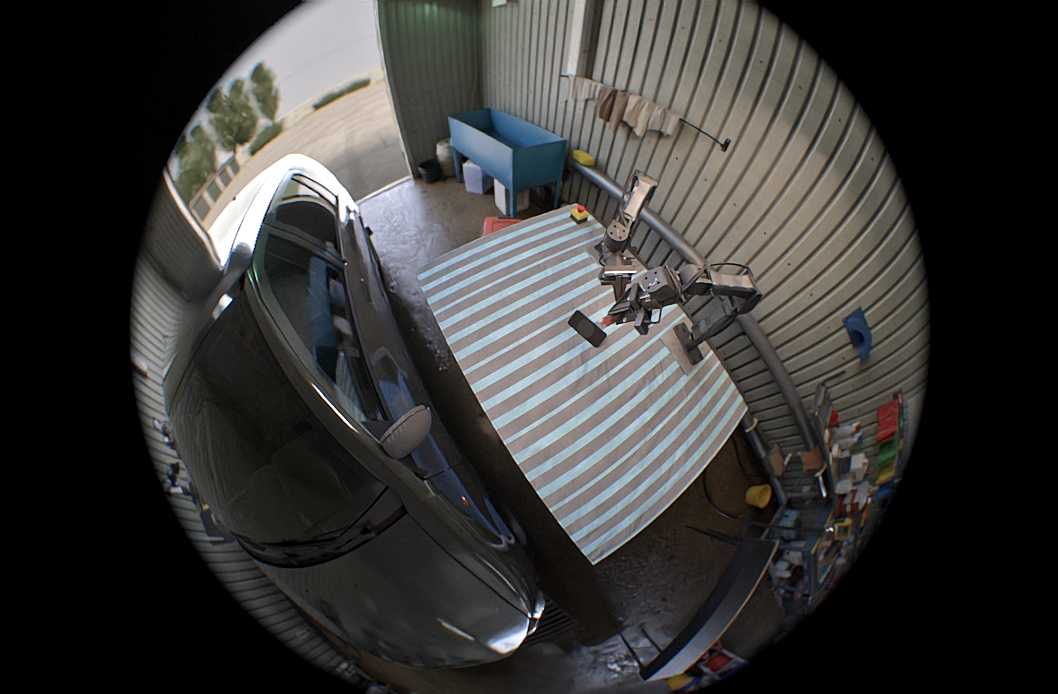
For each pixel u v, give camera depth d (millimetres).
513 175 1638
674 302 571
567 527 629
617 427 780
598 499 672
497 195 2346
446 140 2481
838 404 606
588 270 1055
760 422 1351
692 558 1093
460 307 949
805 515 760
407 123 2040
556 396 821
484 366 855
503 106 2029
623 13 467
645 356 895
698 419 789
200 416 475
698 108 736
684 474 699
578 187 2019
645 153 1251
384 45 935
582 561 1173
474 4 856
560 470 715
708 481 1399
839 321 560
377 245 2244
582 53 910
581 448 748
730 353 1466
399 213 2468
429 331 1856
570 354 887
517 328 922
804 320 807
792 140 401
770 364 1024
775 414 1179
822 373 735
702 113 740
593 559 571
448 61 1542
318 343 1103
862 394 402
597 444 755
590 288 1014
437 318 925
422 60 1374
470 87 2021
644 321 581
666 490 677
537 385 835
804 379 884
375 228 2362
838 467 466
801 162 433
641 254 1852
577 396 824
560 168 1813
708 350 903
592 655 643
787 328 943
